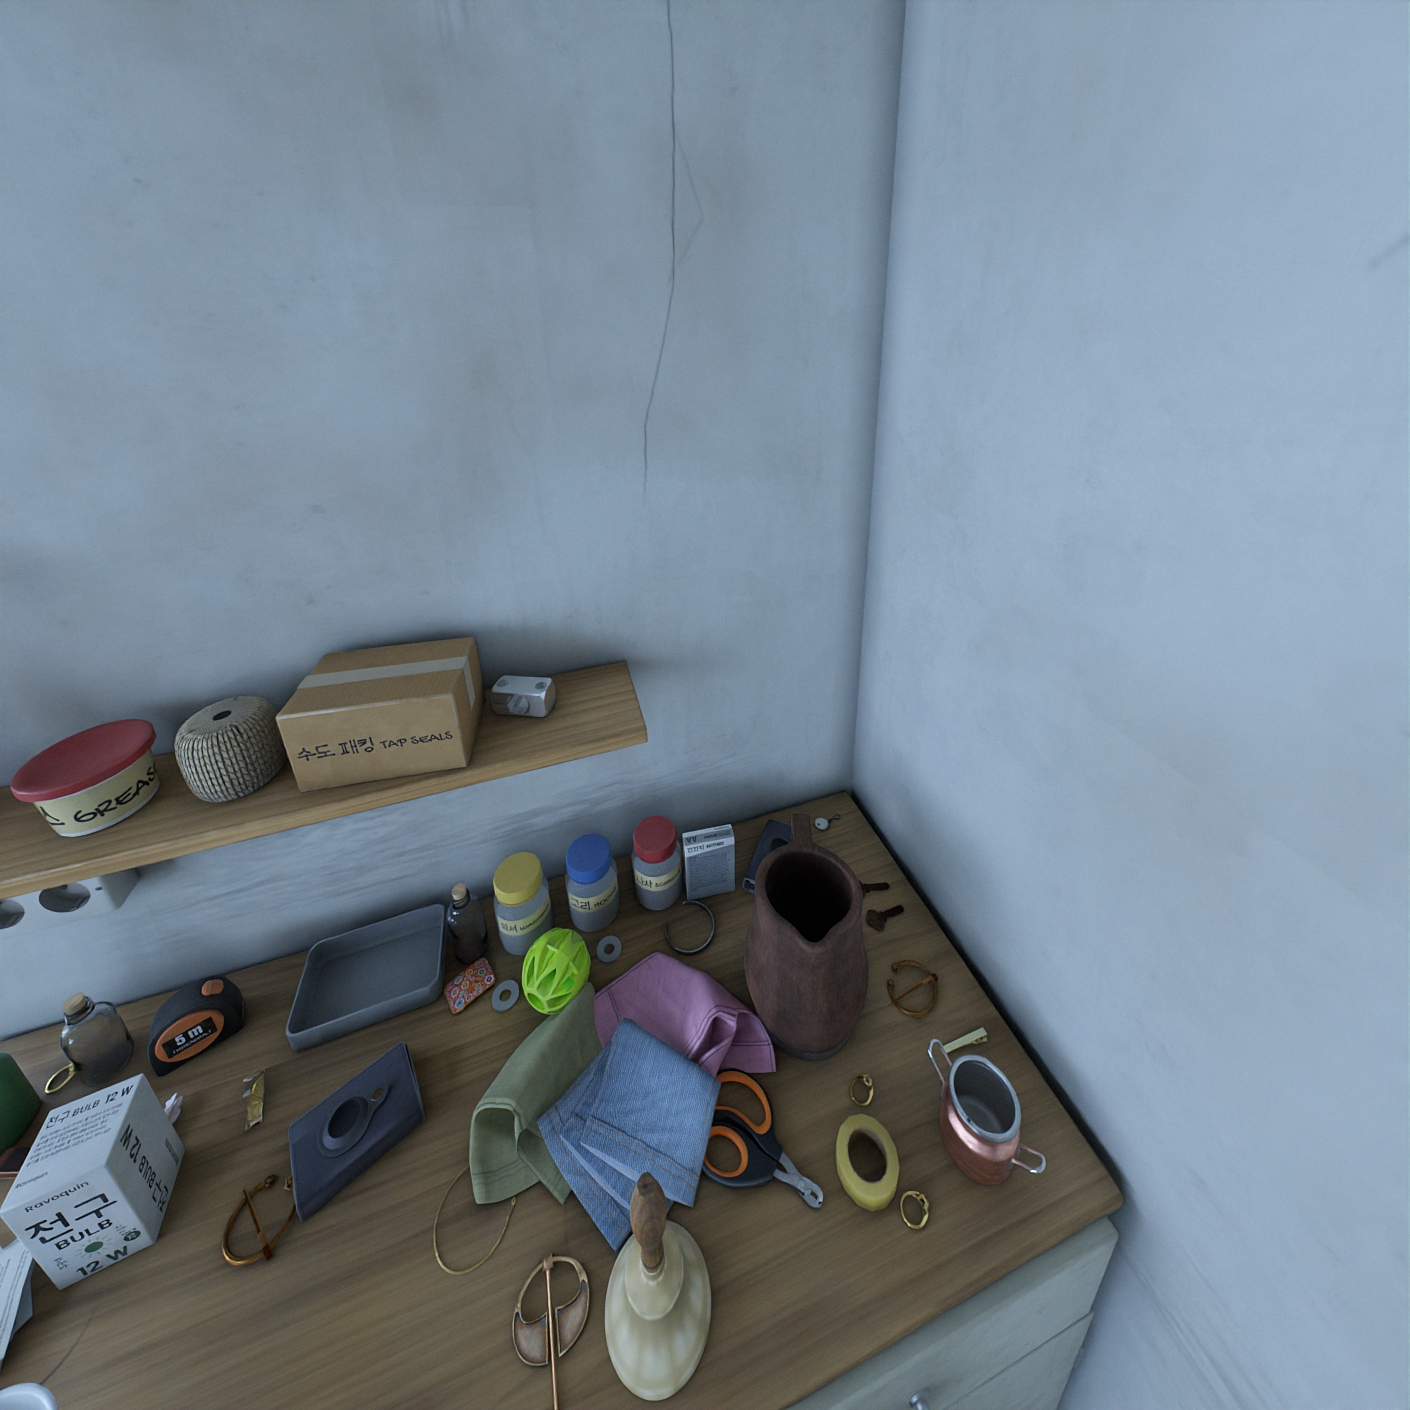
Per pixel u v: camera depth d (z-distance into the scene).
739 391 0.646
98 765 0.481
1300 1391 0.380
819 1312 0.429
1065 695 0.492
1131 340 0.402
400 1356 0.417
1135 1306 0.499
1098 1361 0.549
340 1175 0.495
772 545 0.721
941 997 0.621
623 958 0.669
